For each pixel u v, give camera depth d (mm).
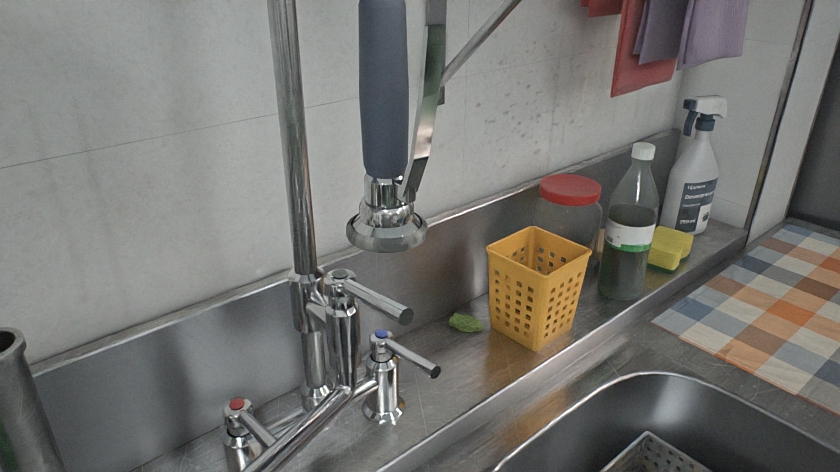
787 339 960
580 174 1072
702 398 879
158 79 577
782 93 1106
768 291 1085
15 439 459
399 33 399
